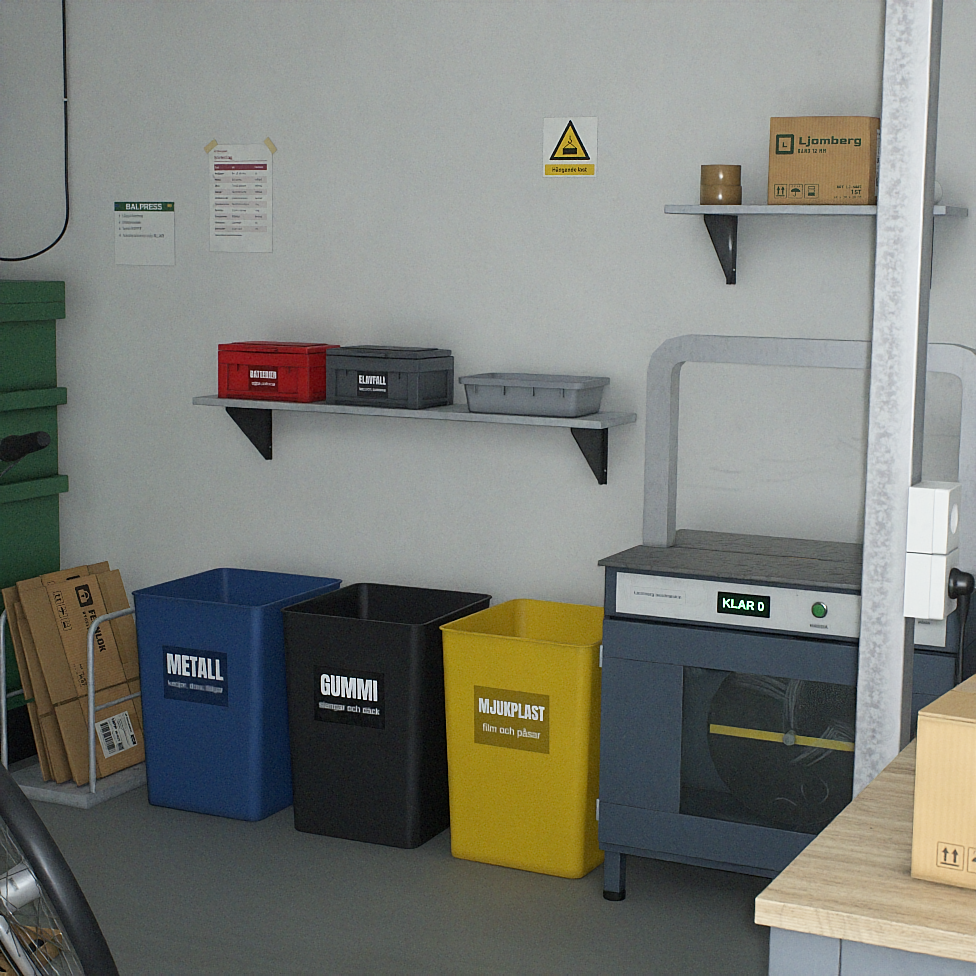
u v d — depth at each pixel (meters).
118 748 5.097
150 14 5.165
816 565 4.086
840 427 4.428
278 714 4.794
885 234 2.301
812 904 1.745
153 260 5.255
